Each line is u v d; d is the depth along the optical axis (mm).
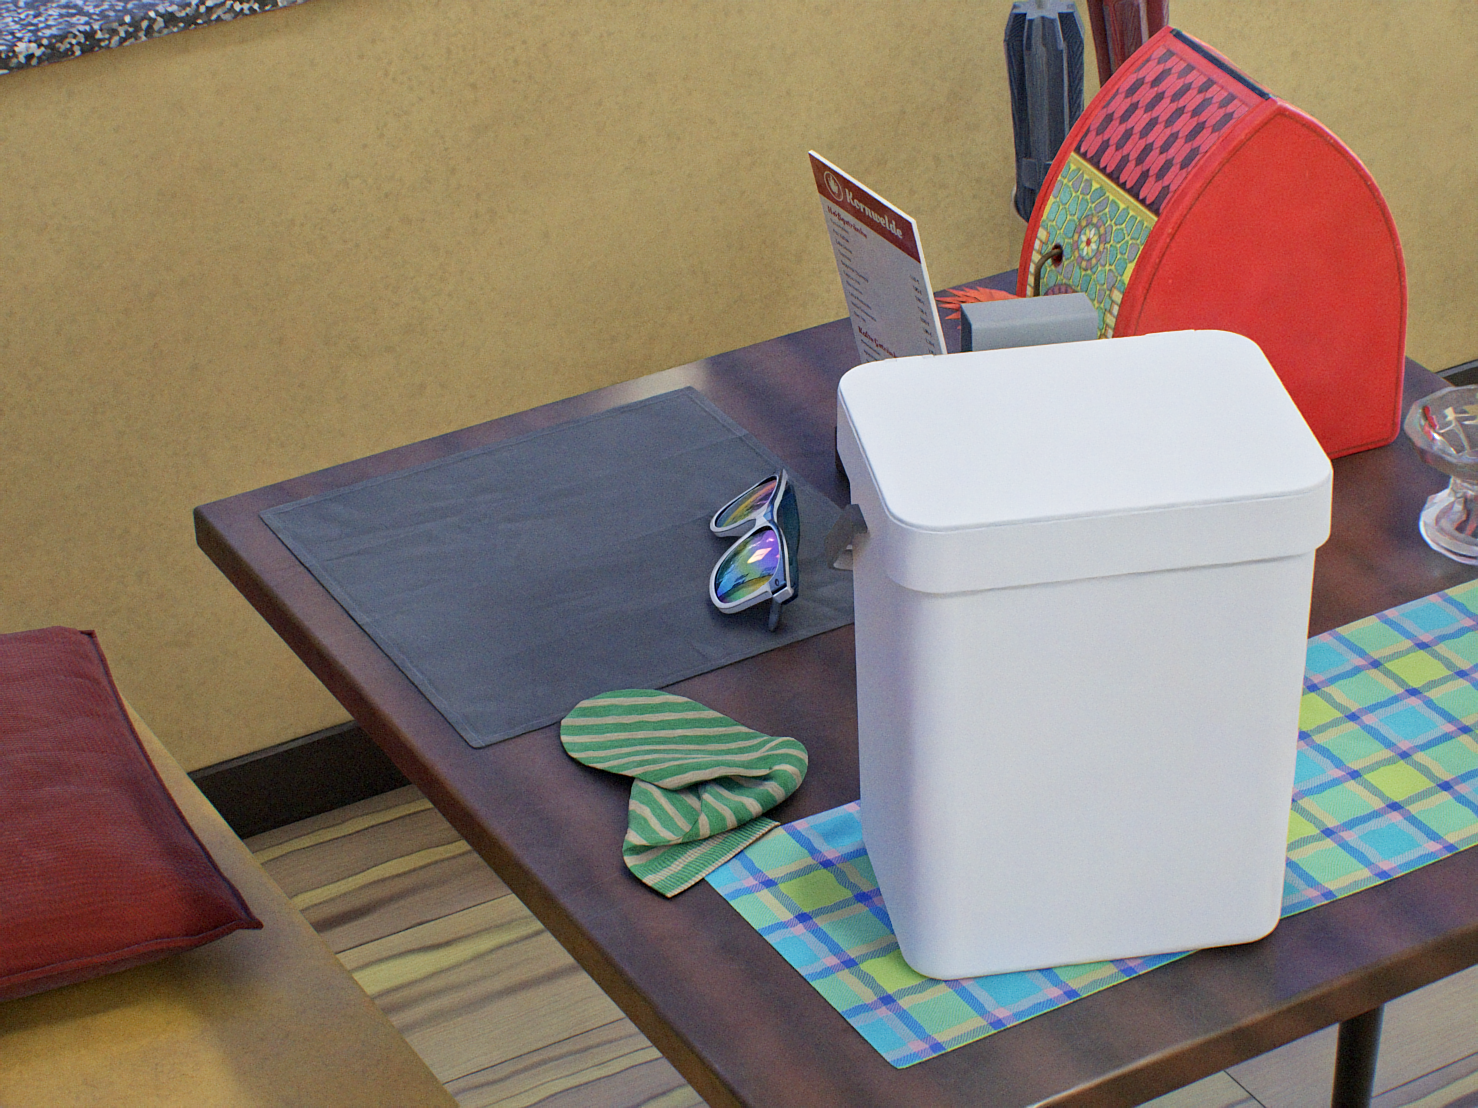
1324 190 2050
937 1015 1717
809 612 2019
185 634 3003
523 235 2993
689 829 1839
